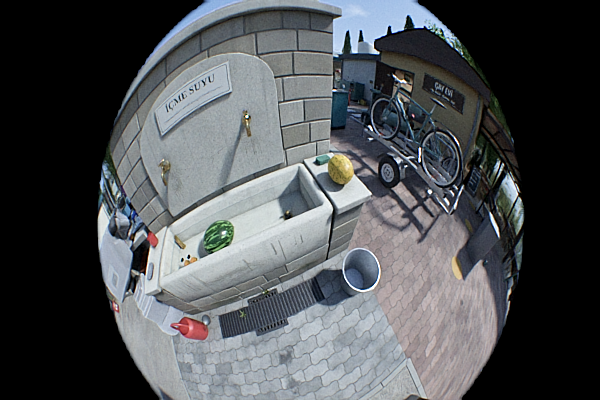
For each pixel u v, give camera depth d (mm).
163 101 225
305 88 652
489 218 601
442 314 763
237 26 203
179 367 412
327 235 903
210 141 579
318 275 1153
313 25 341
